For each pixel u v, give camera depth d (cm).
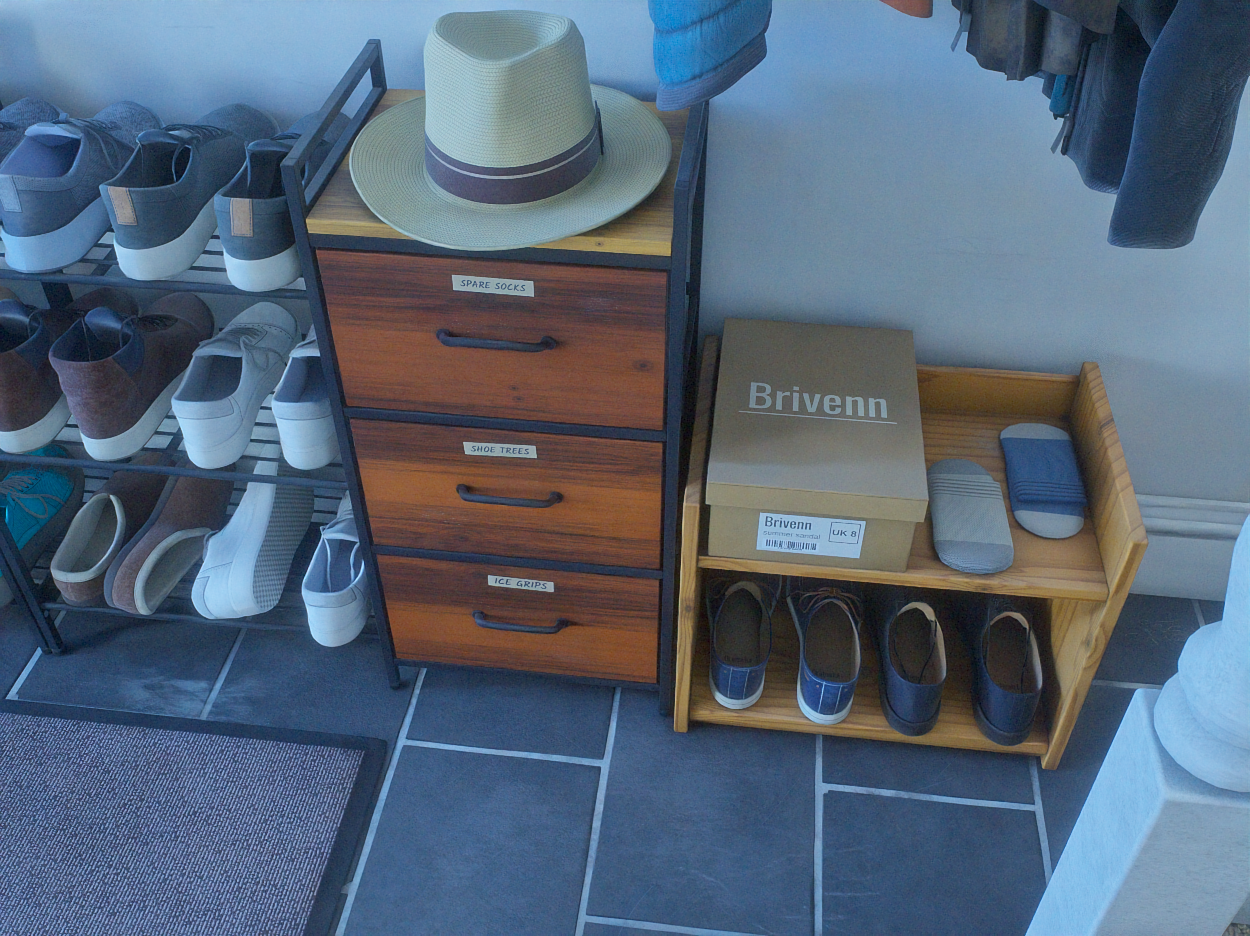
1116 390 150.3
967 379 147.1
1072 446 142.8
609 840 141.5
